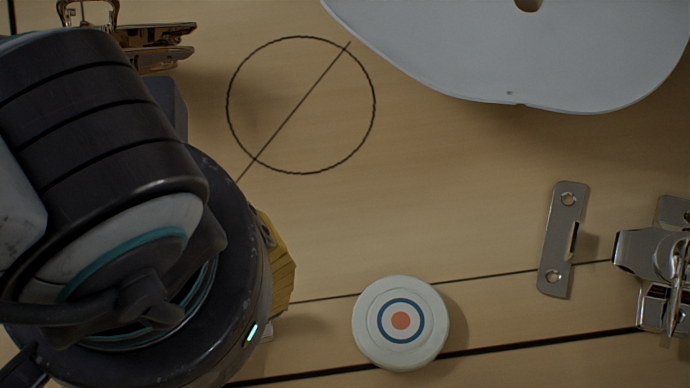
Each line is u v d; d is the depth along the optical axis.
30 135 0.521
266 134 0.870
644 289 0.844
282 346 0.841
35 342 0.640
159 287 0.537
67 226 0.514
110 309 0.591
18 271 0.520
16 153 0.521
